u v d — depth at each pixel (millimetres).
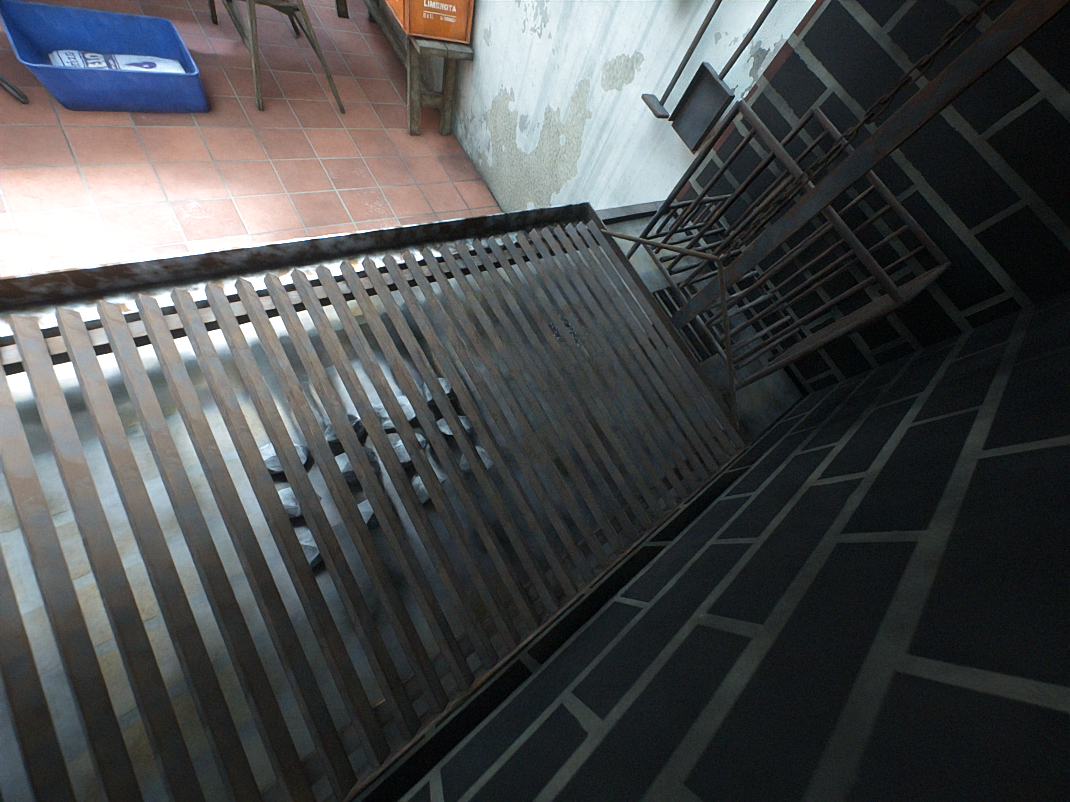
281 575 419
